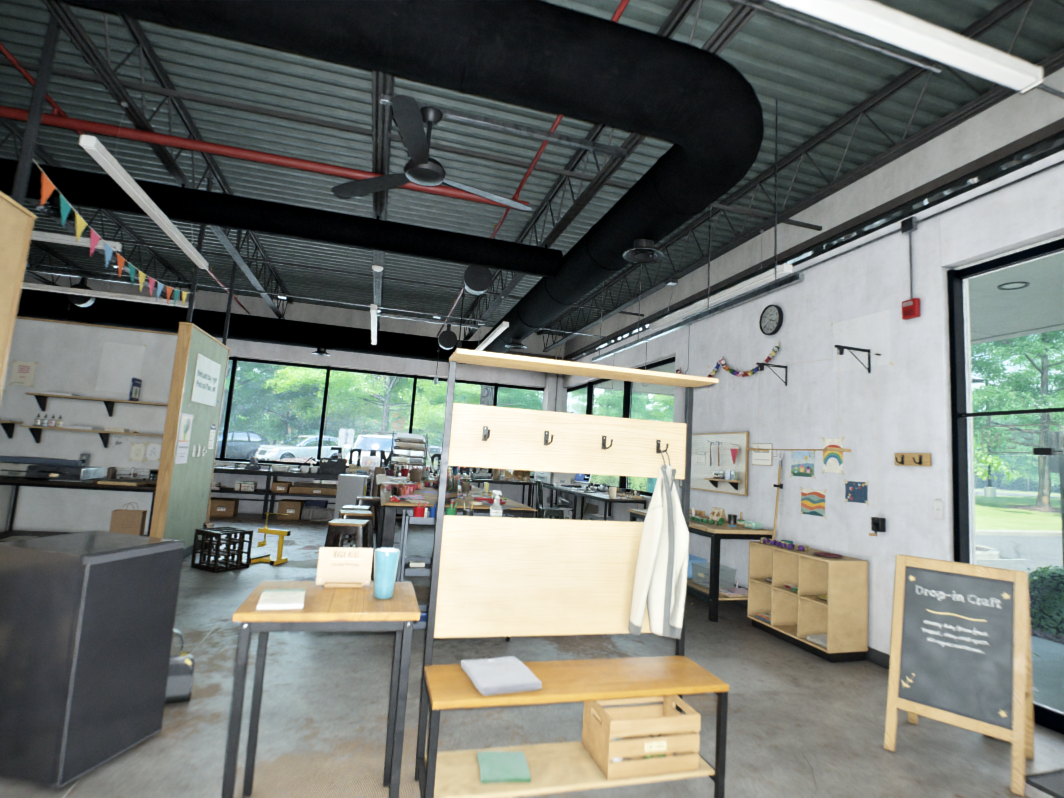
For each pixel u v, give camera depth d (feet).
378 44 7.620
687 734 7.430
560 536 8.258
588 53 8.092
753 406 18.608
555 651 12.796
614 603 8.389
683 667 8.058
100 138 16.580
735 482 18.839
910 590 9.510
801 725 9.703
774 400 17.635
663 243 21.938
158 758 7.375
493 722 9.158
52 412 18.837
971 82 12.051
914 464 12.710
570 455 8.427
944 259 12.528
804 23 8.548
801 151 14.768
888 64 11.633
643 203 12.551
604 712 7.374
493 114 14.356
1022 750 7.858
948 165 12.938
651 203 12.301
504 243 17.777
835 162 15.493
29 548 6.960
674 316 20.543
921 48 6.876
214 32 7.535
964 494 11.927
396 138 13.012
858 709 10.499
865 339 14.460
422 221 21.621
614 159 13.032
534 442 8.290
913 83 12.245
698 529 17.265
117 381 19.487
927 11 10.146
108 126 12.613
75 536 7.969
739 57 11.775
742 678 11.802
